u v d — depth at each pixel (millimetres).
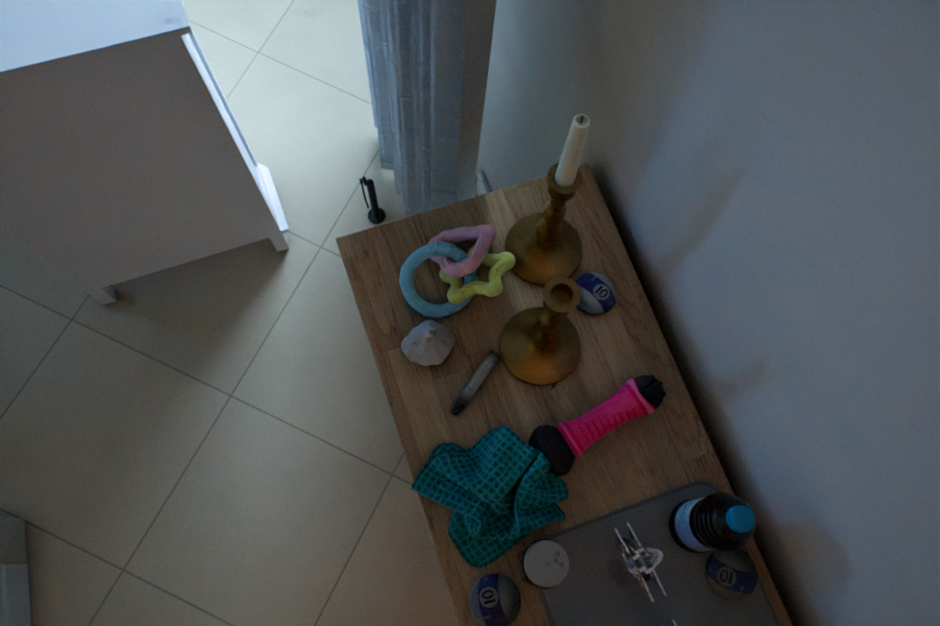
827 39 553
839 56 547
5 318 1791
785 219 672
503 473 879
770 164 668
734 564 893
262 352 1793
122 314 1806
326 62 2042
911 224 530
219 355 1786
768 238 707
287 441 1732
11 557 1574
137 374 1764
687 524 838
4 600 1527
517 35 1252
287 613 1624
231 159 1452
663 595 888
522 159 1463
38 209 1392
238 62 2029
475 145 1063
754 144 682
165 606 1618
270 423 1743
